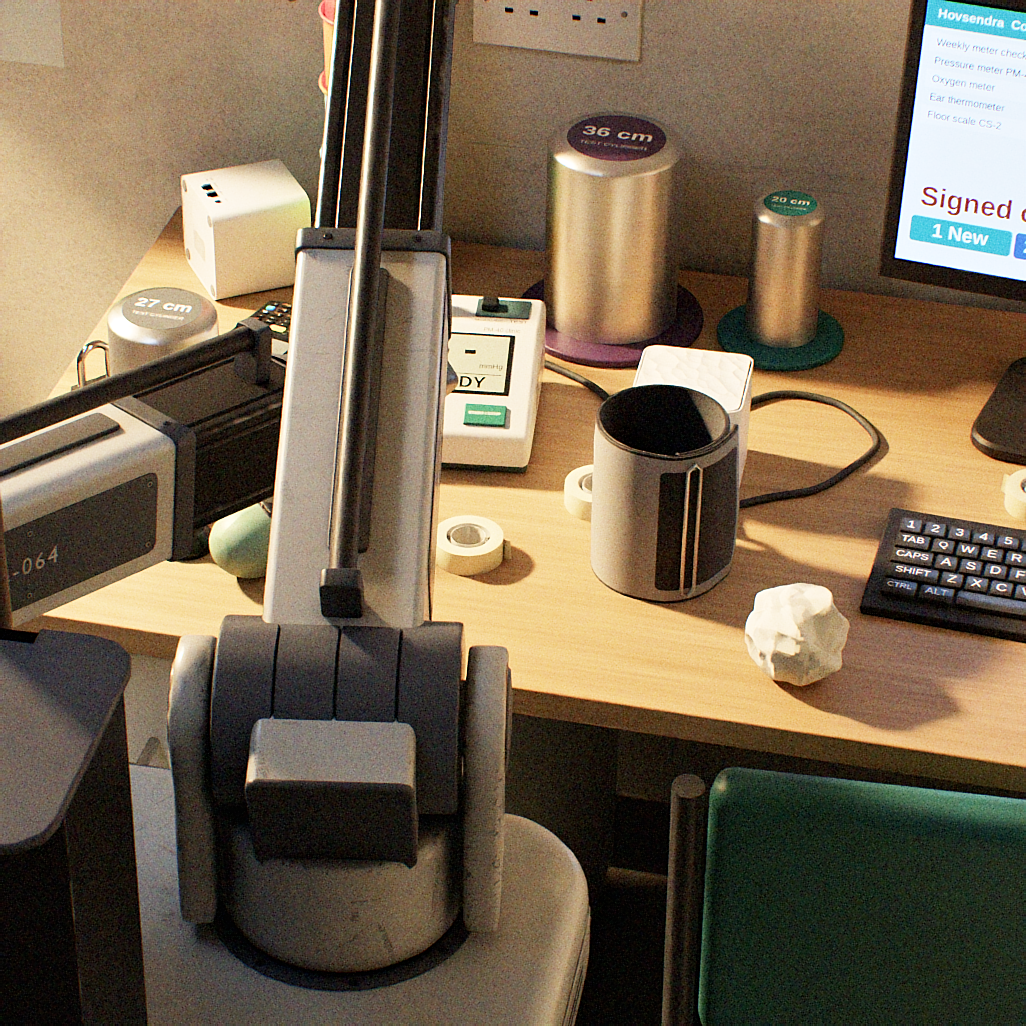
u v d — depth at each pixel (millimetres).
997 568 2334
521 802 2518
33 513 1730
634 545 2296
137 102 2802
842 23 2597
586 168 2529
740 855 2020
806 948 2074
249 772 1538
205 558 2359
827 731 2193
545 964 1638
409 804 1540
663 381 2414
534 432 2516
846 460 2488
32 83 2817
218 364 1902
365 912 1601
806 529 2405
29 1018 1362
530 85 2699
